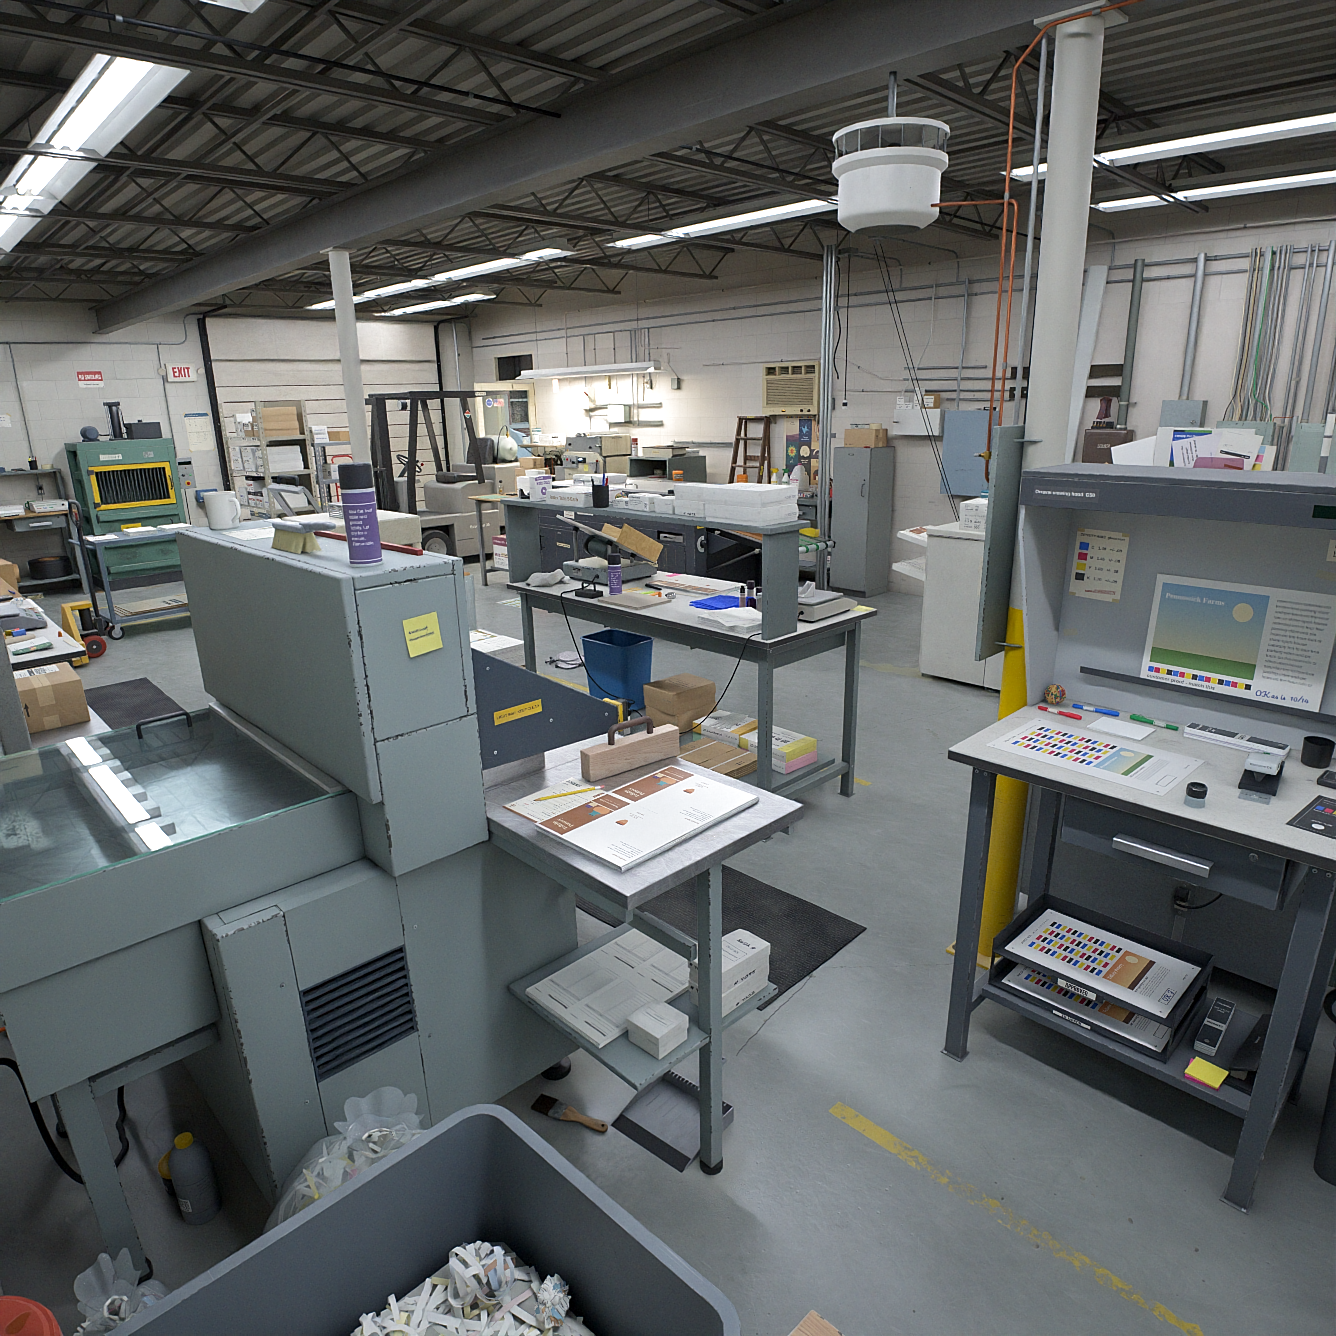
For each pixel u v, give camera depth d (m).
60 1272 1.865
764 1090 2.376
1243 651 2.162
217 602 2.223
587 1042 1.975
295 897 1.777
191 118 4.170
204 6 3.172
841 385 8.317
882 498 8.023
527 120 3.627
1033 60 3.805
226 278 6.414
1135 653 2.369
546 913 2.225
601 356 10.634
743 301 8.913
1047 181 2.230
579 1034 2.001
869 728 4.976
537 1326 1.270
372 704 1.726
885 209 2.482
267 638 2.003
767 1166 2.133
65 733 2.982
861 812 3.972
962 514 5.396
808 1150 2.177
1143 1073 2.386
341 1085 1.901
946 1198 2.028
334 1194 1.242
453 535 10.183
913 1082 2.388
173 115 4.408
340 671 1.729
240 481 10.687
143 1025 1.682
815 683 5.781
